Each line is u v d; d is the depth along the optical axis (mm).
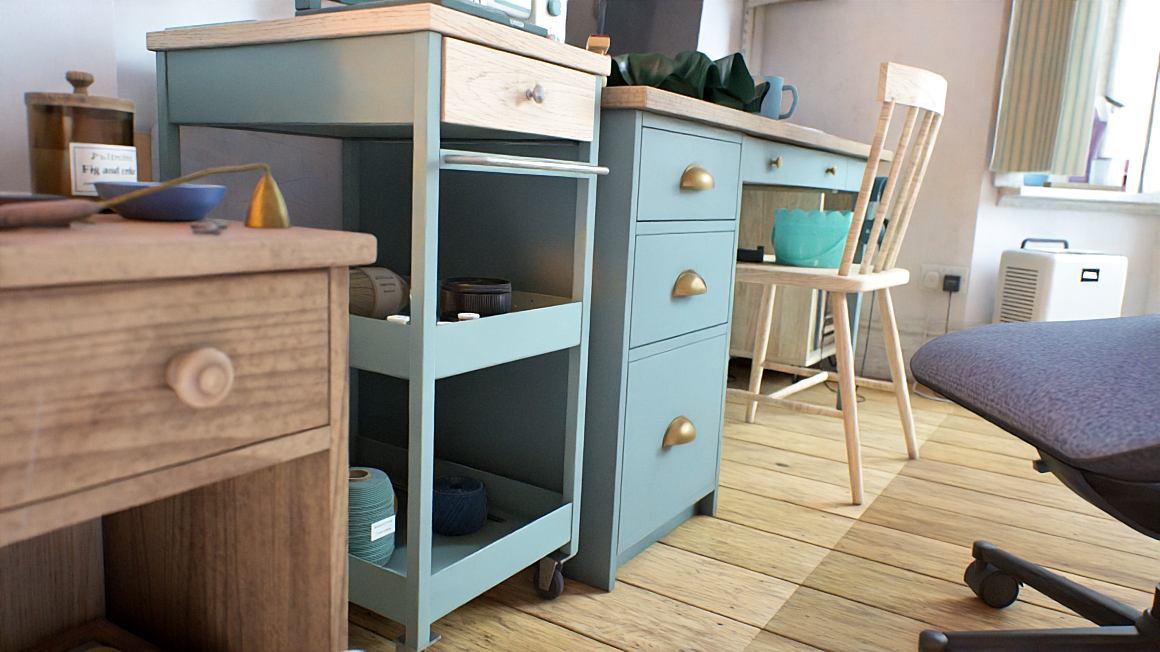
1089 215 2824
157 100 1099
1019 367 911
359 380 1507
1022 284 2562
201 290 526
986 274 2737
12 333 438
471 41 892
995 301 2667
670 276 1296
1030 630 1005
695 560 1383
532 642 1111
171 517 765
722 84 1364
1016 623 1226
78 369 469
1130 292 2937
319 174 1439
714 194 1395
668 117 1224
